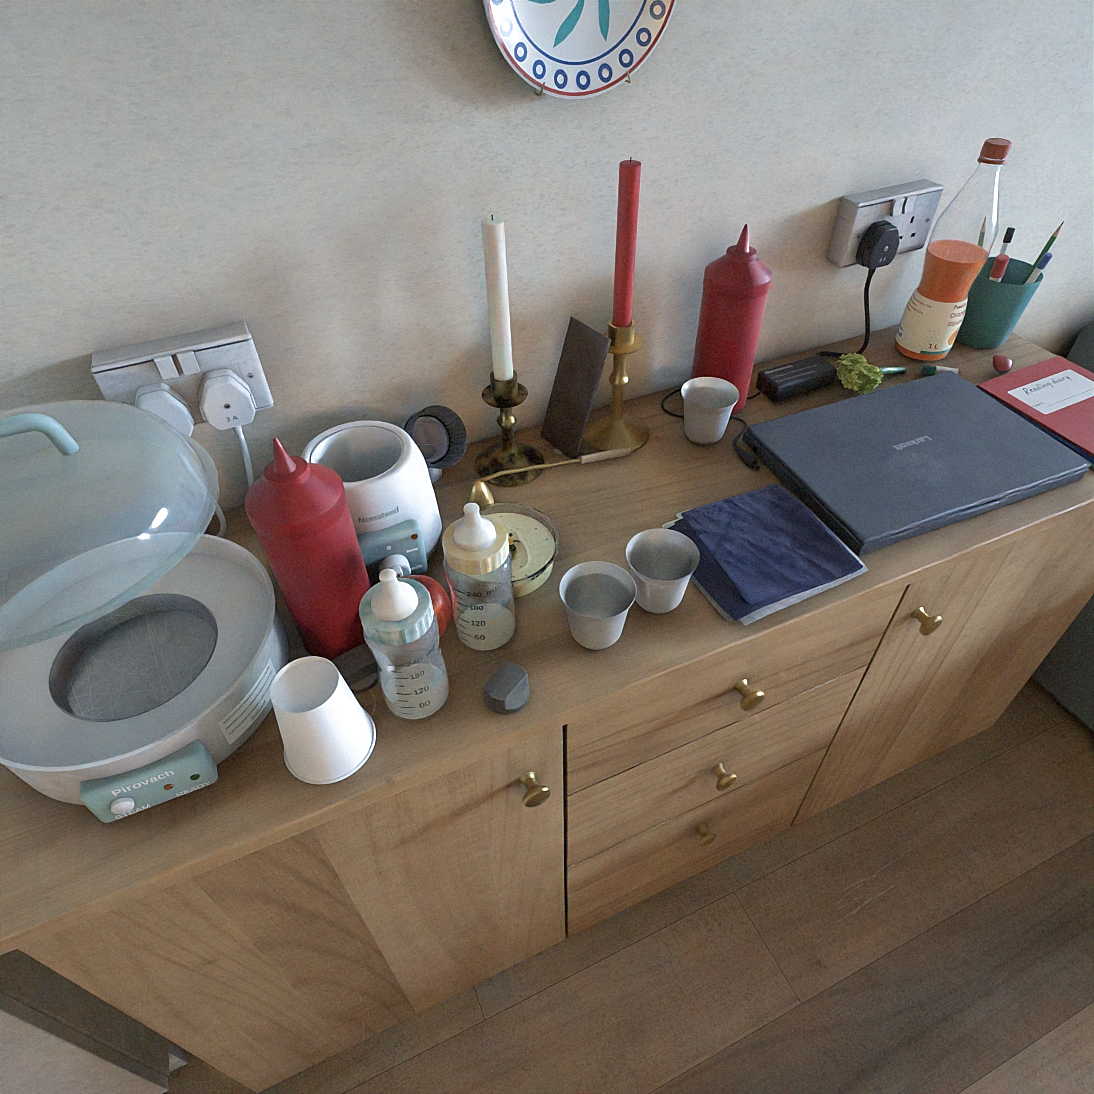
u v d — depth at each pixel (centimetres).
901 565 78.7
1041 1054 113.5
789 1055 114.0
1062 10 91.1
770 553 77.9
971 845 136.6
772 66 80.1
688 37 74.4
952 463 86.5
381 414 87.9
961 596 91.0
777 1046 114.8
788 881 132.5
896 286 110.8
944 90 91.5
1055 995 119.1
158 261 67.6
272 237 70.3
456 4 64.3
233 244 69.3
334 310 77.4
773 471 89.9
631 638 72.3
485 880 86.4
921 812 141.2
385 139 68.9
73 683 65.1
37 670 63.9
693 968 122.8
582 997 120.1
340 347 80.3
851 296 108.2
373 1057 114.7
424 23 64.3
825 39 80.7
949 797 143.3
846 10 79.5
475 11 65.3
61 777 55.6
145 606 70.4
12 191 59.9
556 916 105.3
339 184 69.7
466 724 65.7
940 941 125.1
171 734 56.3
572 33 68.5
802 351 110.3
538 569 76.3
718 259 87.8
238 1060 90.5
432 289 80.4
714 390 93.8
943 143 96.9
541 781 75.9
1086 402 97.5
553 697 67.6
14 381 69.0
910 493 82.9
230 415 73.7
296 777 62.2
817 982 121.0
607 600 72.4
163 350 69.9
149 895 59.8
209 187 65.5
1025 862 134.2
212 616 67.9
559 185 78.8
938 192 97.3
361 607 58.6
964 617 96.1
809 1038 115.5
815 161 90.4
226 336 71.8
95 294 67.2
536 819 81.4
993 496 82.3
